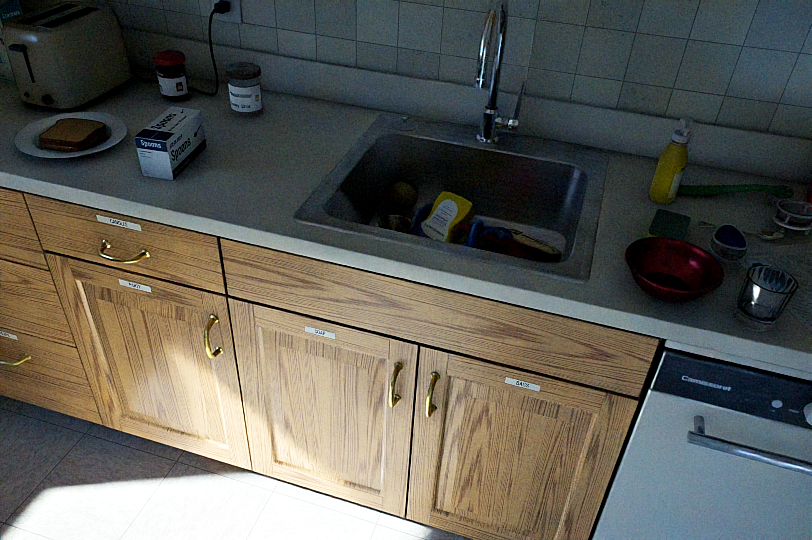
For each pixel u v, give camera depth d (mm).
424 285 1248
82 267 1521
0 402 2083
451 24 1571
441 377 1374
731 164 1550
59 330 1690
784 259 1280
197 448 1815
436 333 1308
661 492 1372
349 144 1581
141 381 1714
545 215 1636
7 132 1543
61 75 1577
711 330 1107
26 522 1772
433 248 1250
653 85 1514
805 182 1525
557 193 1597
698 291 1100
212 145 1544
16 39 1544
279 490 1876
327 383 1497
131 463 1926
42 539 1736
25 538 1737
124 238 1423
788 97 1447
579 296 1162
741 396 1171
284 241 1276
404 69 1670
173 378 1664
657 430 1279
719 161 1554
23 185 1407
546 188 1599
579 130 1611
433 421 1460
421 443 1515
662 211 1340
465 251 1250
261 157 1509
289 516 1814
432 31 1594
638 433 1299
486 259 1230
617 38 1480
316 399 1542
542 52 1545
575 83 1563
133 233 1406
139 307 1546
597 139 1610
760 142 1504
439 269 1206
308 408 1570
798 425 1170
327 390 1511
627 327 1150
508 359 1290
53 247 1511
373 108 1744
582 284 1190
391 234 1284
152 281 1476
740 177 1536
